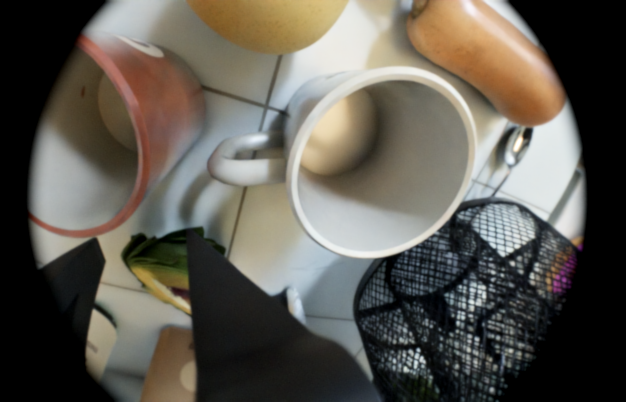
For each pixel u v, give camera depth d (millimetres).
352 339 305
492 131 197
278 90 161
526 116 146
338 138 176
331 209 139
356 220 133
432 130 114
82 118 127
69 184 105
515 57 122
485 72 133
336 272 245
